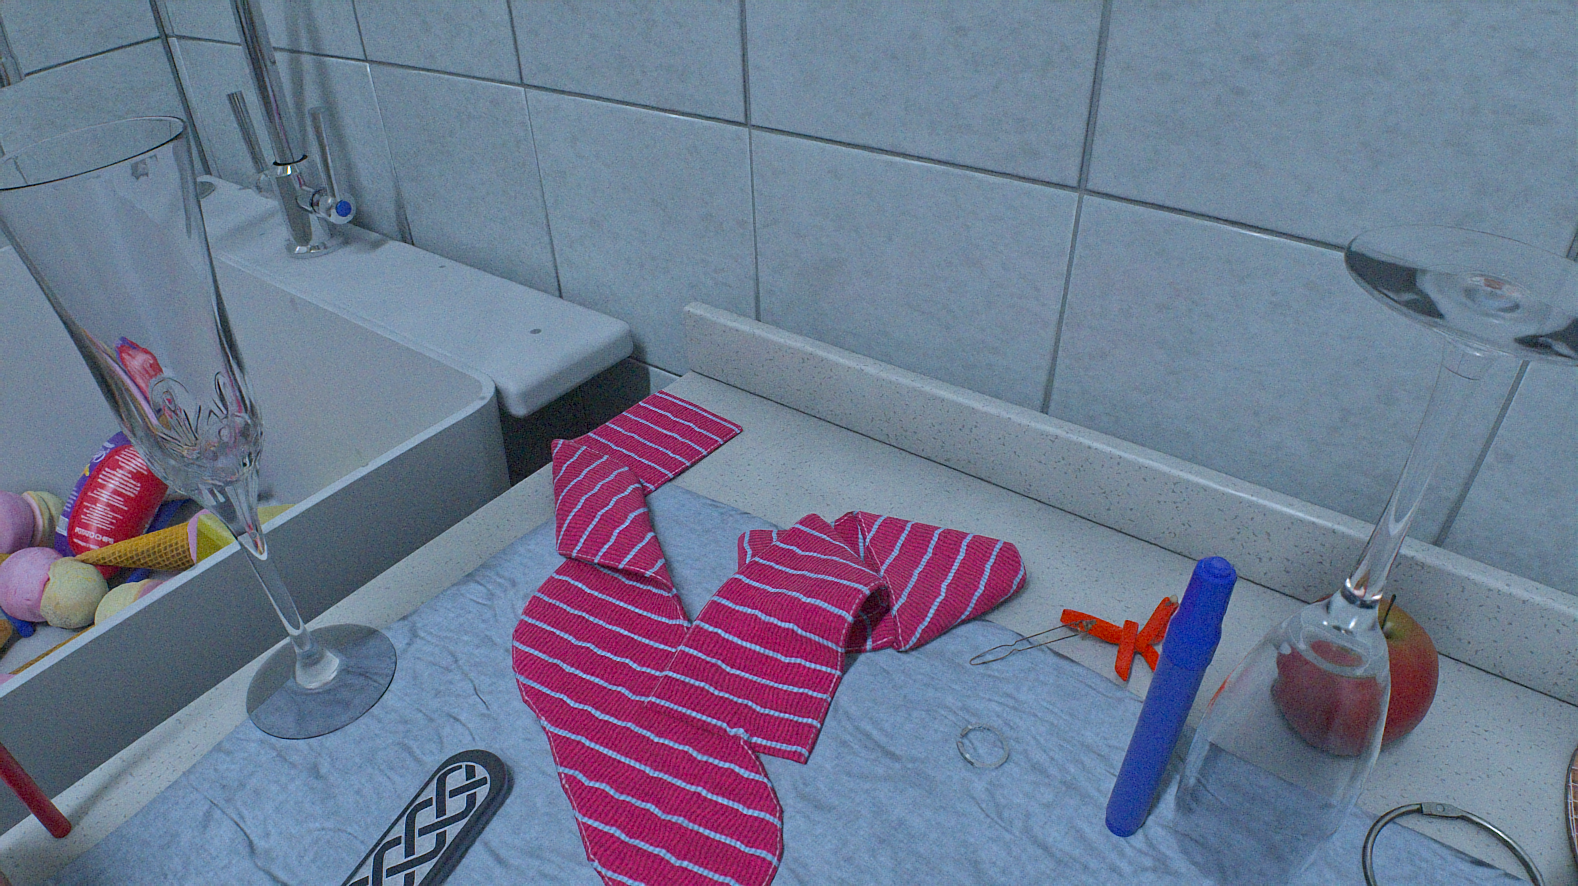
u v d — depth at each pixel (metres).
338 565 0.526
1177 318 0.433
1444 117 0.324
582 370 0.638
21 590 0.791
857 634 0.415
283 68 0.817
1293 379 0.412
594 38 0.567
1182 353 0.440
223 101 0.927
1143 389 0.462
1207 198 0.396
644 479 0.514
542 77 0.613
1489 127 0.316
